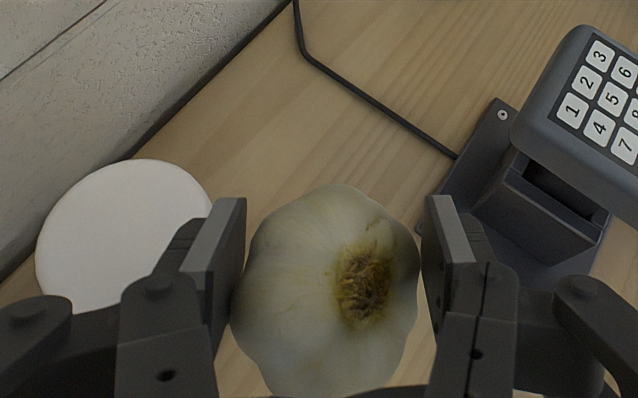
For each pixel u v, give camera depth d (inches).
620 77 11.18
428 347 13.89
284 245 5.20
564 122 10.35
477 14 19.59
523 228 14.30
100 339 3.86
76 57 11.96
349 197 5.72
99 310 4.14
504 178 13.17
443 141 16.83
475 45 18.89
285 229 5.28
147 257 8.07
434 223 5.53
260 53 16.98
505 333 3.64
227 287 5.09
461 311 4.14
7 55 10.30
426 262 5.88
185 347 3.30
